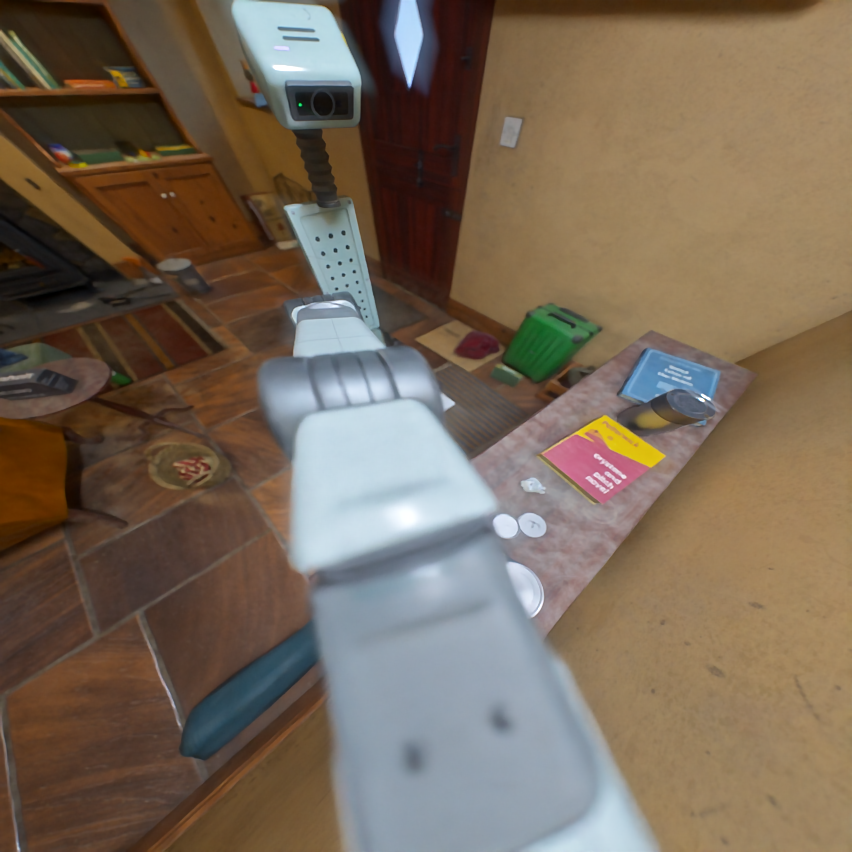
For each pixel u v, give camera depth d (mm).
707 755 204
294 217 348
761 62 600
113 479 1246
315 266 419
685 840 178
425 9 923
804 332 845
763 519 352
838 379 514
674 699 247
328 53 211
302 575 1045
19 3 1354
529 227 1203
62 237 2026
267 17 196
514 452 568
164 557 1066
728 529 374
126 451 1331
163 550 1081
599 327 1247
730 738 204
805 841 152
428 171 1347
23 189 1608
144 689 850
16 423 1041
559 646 385
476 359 1784
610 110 799
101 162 1740
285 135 1893
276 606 985
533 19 774
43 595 983
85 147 1787
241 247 2523
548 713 55
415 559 67
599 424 586
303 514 75
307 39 205
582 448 549
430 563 66
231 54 1783
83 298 2068
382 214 1802
